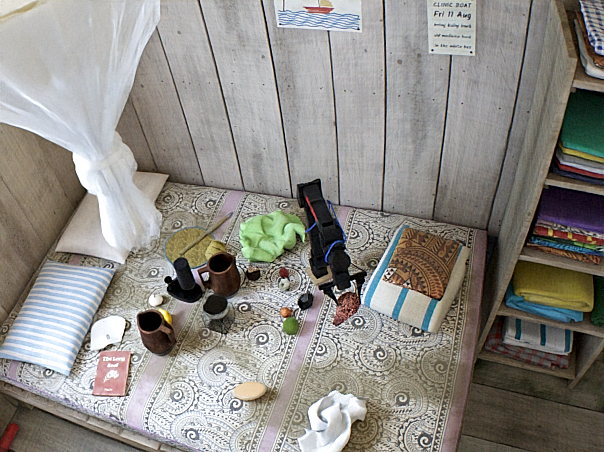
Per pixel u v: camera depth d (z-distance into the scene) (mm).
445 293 1783
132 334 2293
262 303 2158
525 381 2006
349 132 2022
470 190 1906
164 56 2180
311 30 1754
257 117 2210
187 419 1981
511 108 1542
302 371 1925
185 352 2151
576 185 1242
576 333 1922
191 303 2281
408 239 1941
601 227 1310
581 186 1233
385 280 1892
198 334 2184
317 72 1884
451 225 2040
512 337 1929
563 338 1811
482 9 1348
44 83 878
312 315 2042
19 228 2650
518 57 1392
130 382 2161
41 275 2548
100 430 2289
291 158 2302
